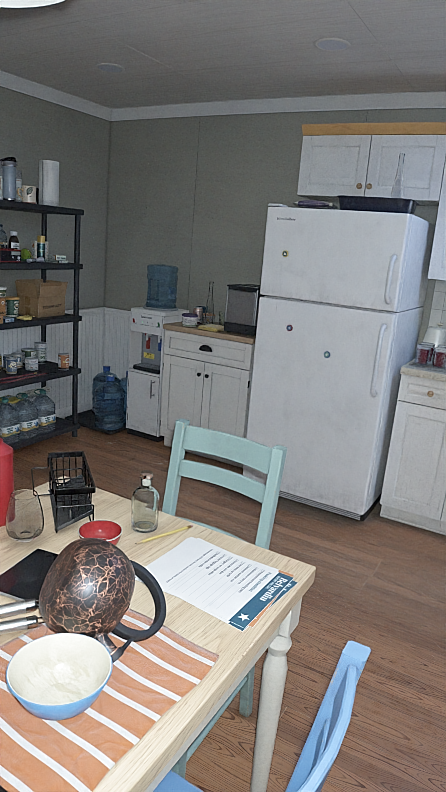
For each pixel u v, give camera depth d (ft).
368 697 6.186
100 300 15.245
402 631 7.371
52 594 2.963
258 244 12.766
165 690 2.880
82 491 4.294
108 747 2.509
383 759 5.383
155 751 2.524
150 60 9.810
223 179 12.889
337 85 10.398
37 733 2.550
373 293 9.141
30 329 13.308
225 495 11.080
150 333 13.116
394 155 9.988
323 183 10.763
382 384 9.360
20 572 3.750
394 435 10.009
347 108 11.163
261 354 10.393
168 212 13.808
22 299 12.213
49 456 4.801
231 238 13.079
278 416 10.461
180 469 5.708
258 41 8.478
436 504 9.856
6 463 4.273
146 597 3.662
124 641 3.222
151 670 3.017
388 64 8.960
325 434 10.052
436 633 7.371
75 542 3.155
